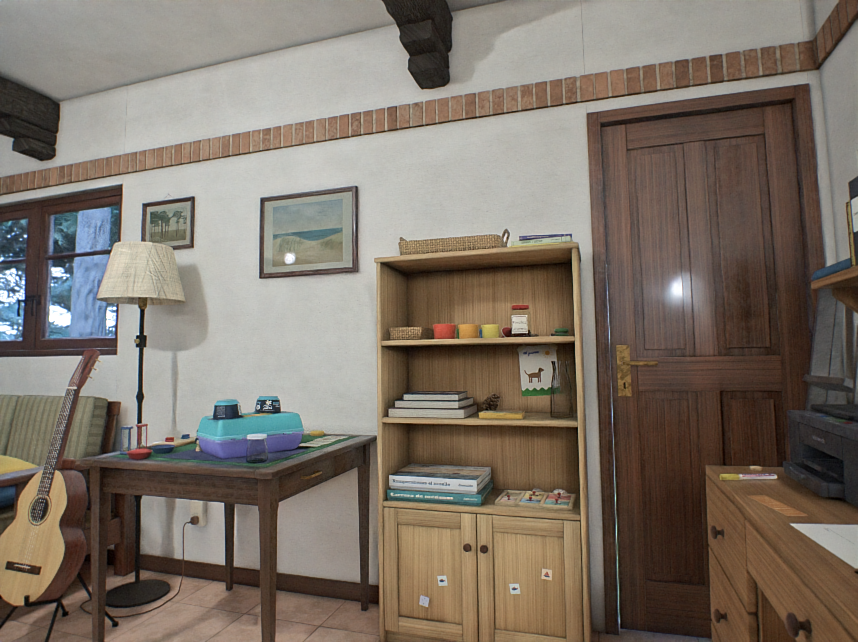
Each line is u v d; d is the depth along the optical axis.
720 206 2.008
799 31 1.938
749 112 1.995
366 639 1.980
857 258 1.170
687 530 1.964
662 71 2.059
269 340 2.535
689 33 2.056
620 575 2.019
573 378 2.074
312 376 2.451
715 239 2.012
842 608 0.623
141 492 1.753
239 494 1.637
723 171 2.013
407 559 1.928
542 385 2.107
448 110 2.320
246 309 2.587
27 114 2.900
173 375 2.694
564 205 2.158
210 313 2.650
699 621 1.926
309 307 2.481
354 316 2.408
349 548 2.337
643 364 1.992
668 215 2.062
